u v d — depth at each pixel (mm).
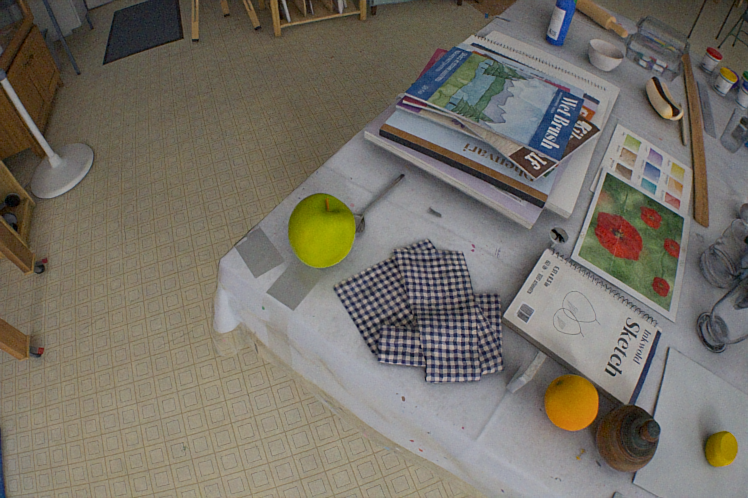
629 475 379
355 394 562
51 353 1232
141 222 1547
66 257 1463
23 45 1674
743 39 2938
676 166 666
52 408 1121
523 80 658
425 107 630
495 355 466
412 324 504
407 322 507
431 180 646
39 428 1079
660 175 650
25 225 1525
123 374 1197
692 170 660
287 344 604
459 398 454
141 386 1176
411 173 655
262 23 2478
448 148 599
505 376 465
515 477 409
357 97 1944
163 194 1626
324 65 2126
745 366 431
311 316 520
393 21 2435
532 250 566
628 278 529
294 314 523
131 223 1546
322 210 498
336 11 2383
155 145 1808
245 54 2240
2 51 1582
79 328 1289
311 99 1945
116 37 2566
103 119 1970
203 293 1361
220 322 684
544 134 577
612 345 458
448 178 594
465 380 458
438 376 458
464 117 601
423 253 565
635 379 430
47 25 2303
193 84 2087
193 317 1311
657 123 745
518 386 432
